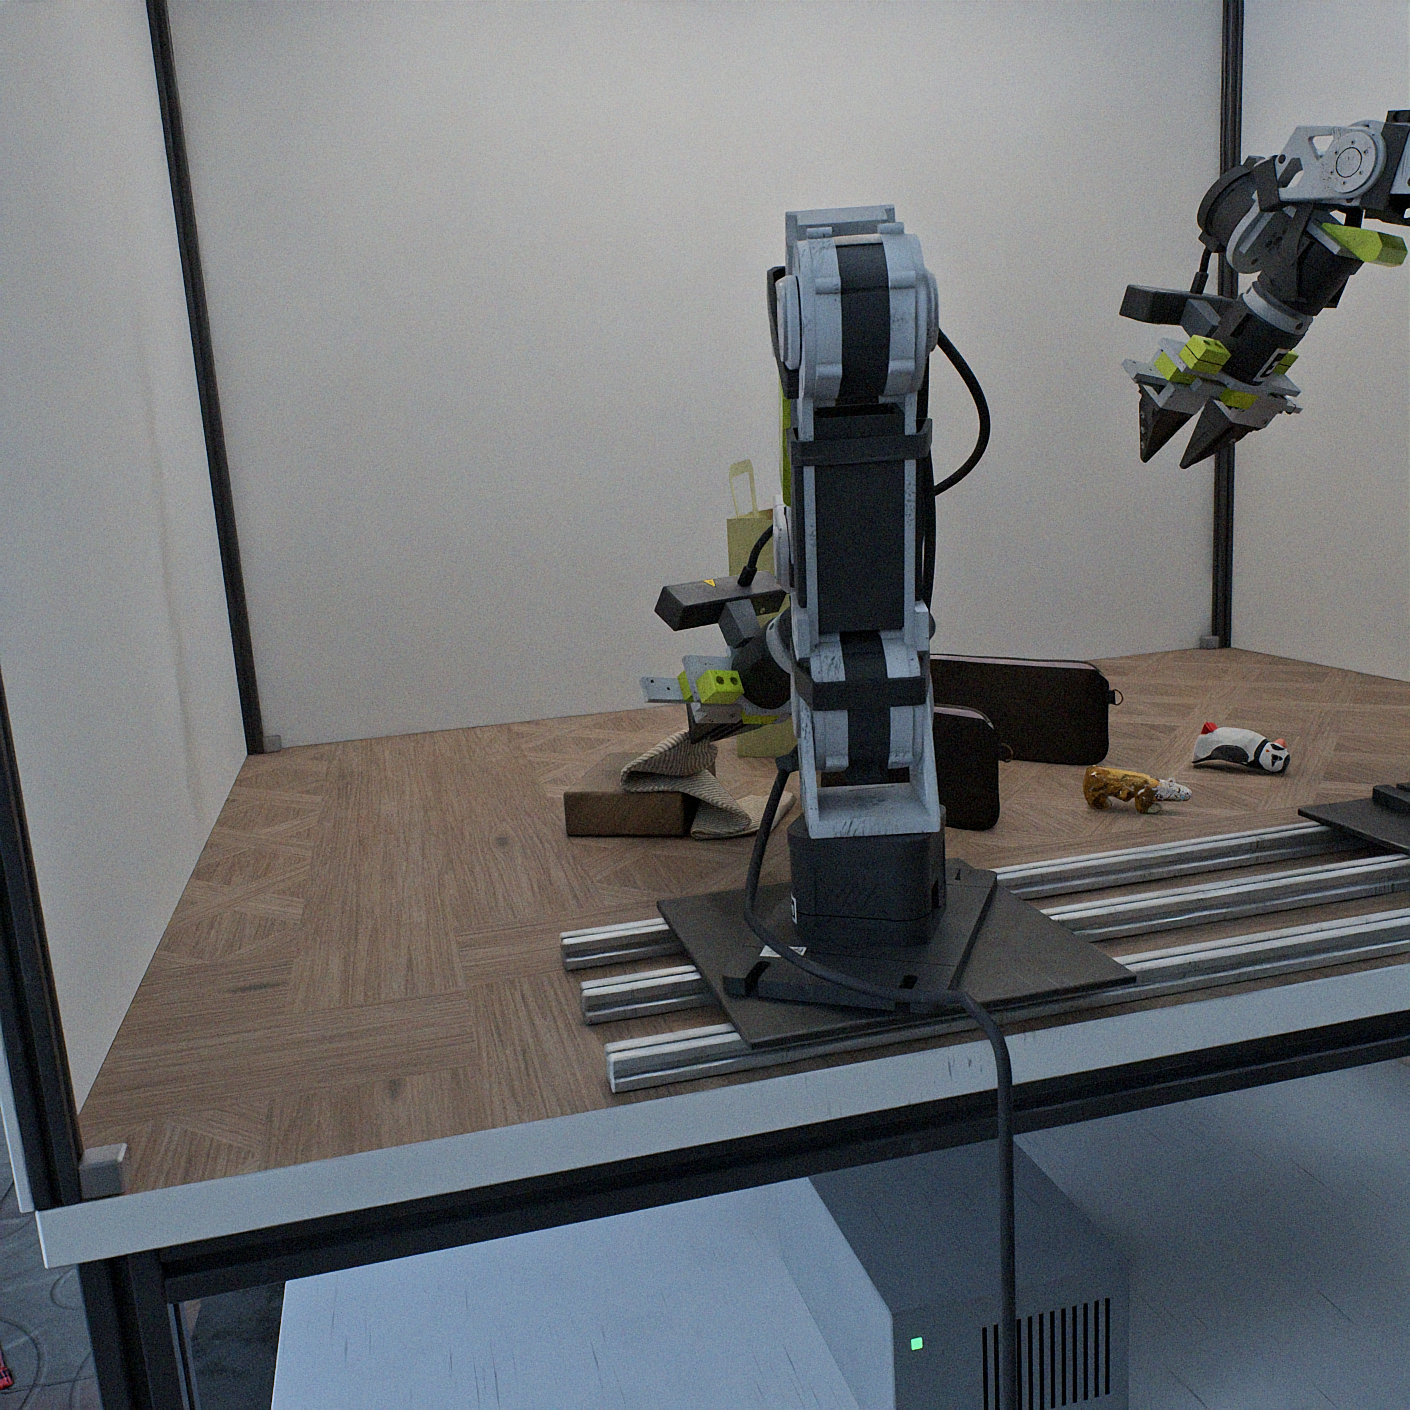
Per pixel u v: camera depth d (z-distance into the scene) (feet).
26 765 2.132
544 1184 2.157
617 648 5.444
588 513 5.313
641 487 5.348
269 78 4.740
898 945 2.420
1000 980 2.322
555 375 5.182
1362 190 3.001
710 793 3.618
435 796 4.247
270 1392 4.844
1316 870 2.840
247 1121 2.157
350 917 3.128
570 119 5.023
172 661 3.625
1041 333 5.661
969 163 5.446
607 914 3.035
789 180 5.273
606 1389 3.703
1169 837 3.339
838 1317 3.670
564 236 5.095
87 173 3.178
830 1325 3.760
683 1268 4.233
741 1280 4.152
